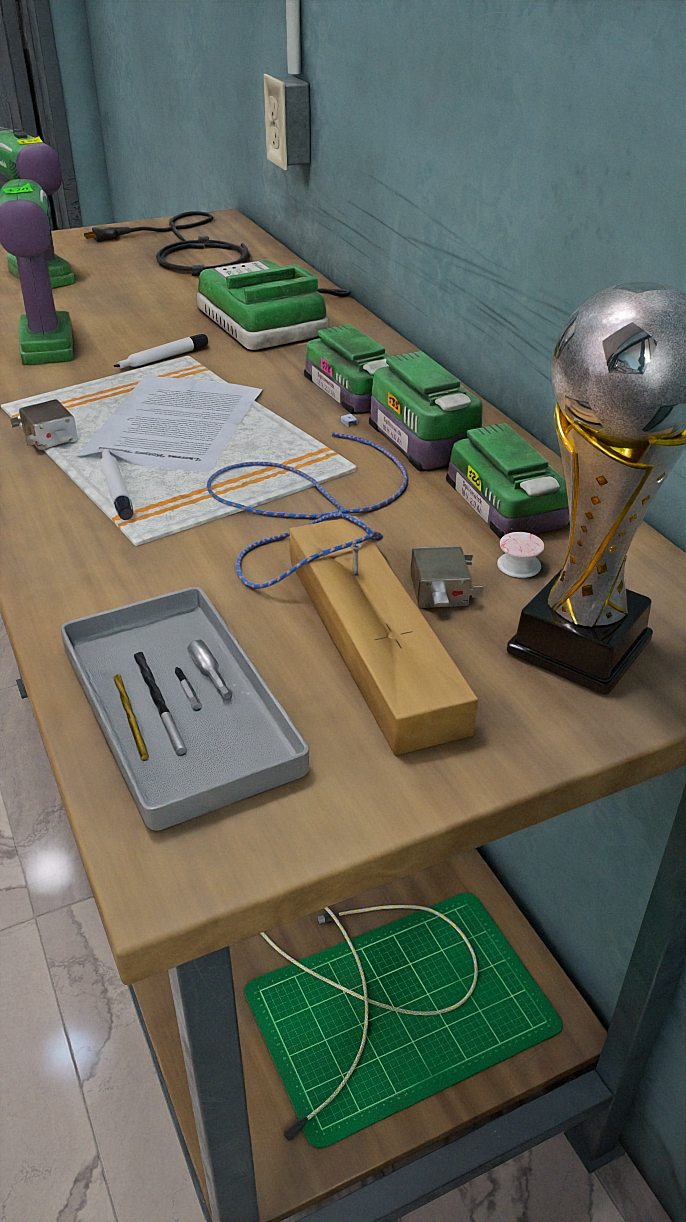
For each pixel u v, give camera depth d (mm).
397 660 748
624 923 1221
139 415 1133
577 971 1367
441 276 1217
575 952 1358
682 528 939
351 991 1325
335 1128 1188
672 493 939
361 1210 1137
